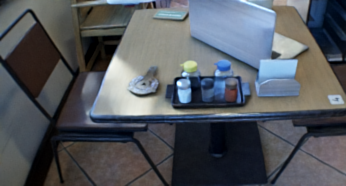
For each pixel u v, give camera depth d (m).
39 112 1.458
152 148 1.581
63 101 1.723
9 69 0.953
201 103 0.837
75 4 1.541
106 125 1.123
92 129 1.127
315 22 2.387
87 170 1.460
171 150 1.566
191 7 1.045
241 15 0.882
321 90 0.865
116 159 1.522
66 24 1.817
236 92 0.814
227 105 0.818
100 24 1.667
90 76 1.374
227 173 1.405
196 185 1.359
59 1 1.705
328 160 1.448
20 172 1.205
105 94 0.891
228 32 0.966
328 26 2.274
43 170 1.392
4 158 1.098
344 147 1.507
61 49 1.750
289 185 1.348
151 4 1.933
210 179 1.381
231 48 0.996
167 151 1.561
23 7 1.309
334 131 1.095
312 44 1.077
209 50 1.067
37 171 1.331
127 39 1.158
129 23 1.272
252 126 1.652
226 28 0.963
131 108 0.838
